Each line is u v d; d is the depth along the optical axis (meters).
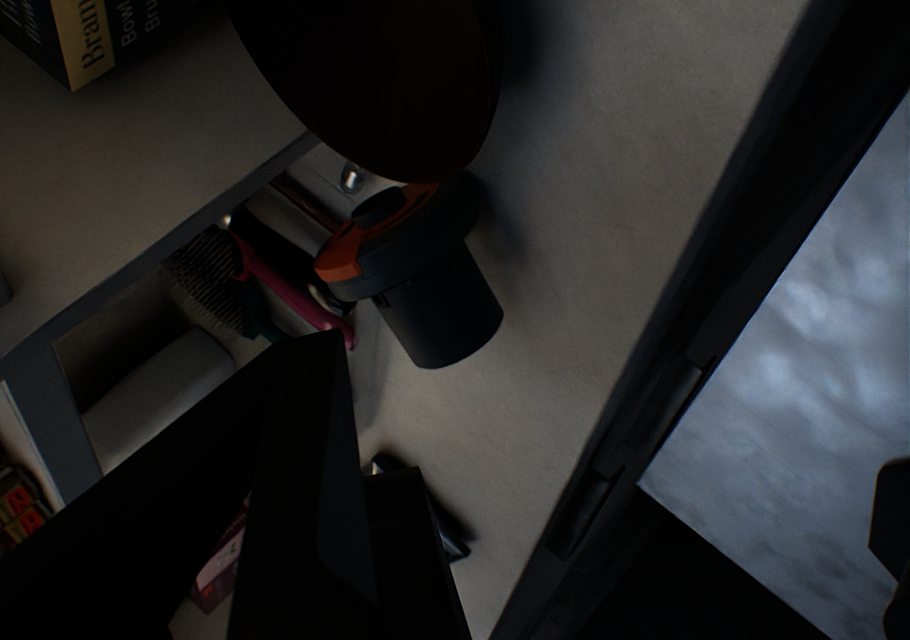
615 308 0.562
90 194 0.535
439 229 0.535
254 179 0.560
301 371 0.133
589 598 2.967
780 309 0.683
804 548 0.831
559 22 0.460
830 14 0.568
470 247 0.619
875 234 0.595
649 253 0.516
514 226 0.577
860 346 0.656
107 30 0.522
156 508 0.113
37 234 0.518
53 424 0.594
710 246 0.757
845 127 1.007
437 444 0.826
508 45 0.491
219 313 0.879
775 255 1.284
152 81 0.582
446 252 0.537
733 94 0.422
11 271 0.505
